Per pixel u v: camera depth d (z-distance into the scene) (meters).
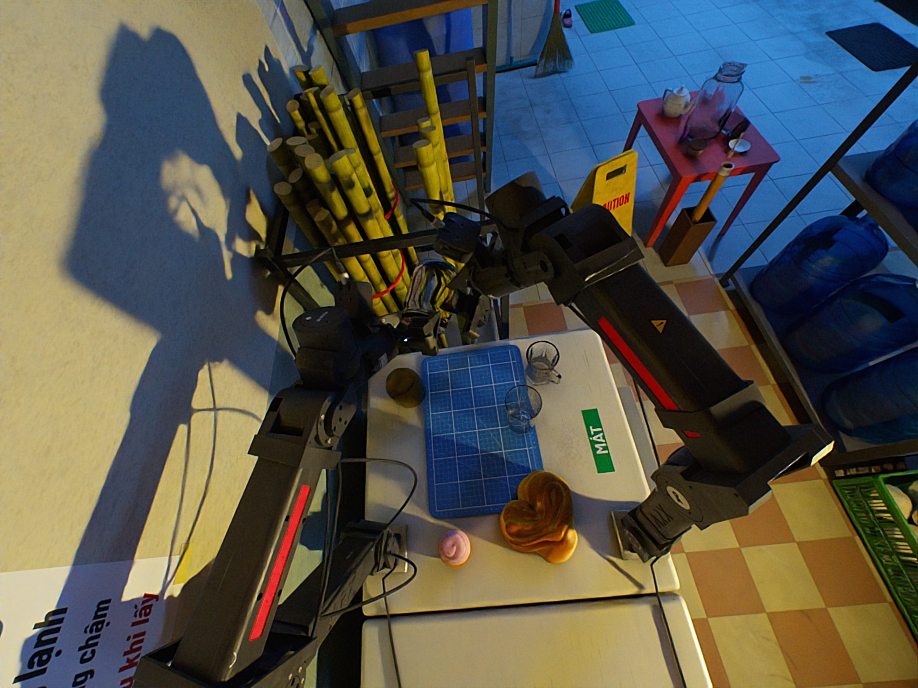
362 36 1.731
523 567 0.619
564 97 2.666
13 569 0.256
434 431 0.749
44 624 0.267
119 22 0.406
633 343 0.280
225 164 0.562
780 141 2.155
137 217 0.396
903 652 1.096
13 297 0.278
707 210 1.630
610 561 0.606
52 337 0.301
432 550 0.651
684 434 0.284
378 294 0.804
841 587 1.187
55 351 0.301
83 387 0.319
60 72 0.335
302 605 0.386
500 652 0.571
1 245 0.275
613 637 0.559
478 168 1.047
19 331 0.279
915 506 1.173
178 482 0.400
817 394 1.383
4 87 0.290
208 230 0.504
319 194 0.635
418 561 0.646
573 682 0.542
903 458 1.328
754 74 2.482
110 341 0.348
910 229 0.997
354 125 0.746
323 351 0.375
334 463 0.379
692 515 0.311
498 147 2.505
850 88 2.284
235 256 0.555
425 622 0.604
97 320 0.339
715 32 2.786
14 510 0.261
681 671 0.527
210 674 0.253
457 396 0.778
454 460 0.716
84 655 0.289
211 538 0.434
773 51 2.572
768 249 1.823
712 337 1.651
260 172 0.659
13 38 0.301
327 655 0.650
